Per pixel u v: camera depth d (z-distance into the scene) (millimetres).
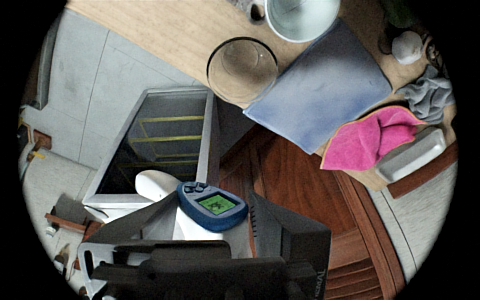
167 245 70
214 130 1129
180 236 916
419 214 496
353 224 731
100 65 1130
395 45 245
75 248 1367
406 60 246
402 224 526
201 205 139
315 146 402
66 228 1380
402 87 315
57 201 1475
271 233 102
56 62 1074
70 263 1270
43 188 1445
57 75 1138
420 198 512
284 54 277
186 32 249
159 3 221
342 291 644
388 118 359
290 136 387
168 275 57
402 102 344
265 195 1222
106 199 678
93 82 1207
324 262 83
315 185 961
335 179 884
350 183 720
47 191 1457
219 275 59
